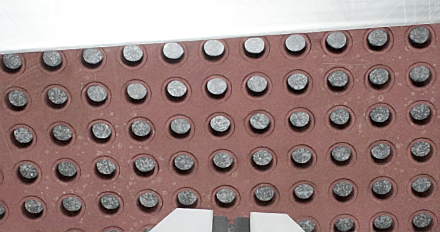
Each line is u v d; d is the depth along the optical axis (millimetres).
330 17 409
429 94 1320
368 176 1358
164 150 1354
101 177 1371
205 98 1329
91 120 1343
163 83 1324
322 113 1332
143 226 1390
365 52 1304
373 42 1311
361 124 1335
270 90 1322
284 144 1347
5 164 1367
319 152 1349
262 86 1334
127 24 412
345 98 1324
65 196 1378
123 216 1387
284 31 412
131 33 413
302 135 1342
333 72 1325
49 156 1361
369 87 1317
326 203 1373
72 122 1345
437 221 1376
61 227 1394
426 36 1306
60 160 1361
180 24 412
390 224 1392
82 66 1318
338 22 410
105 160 1373
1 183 1375
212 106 1333
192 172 1362
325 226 1383
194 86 1325
